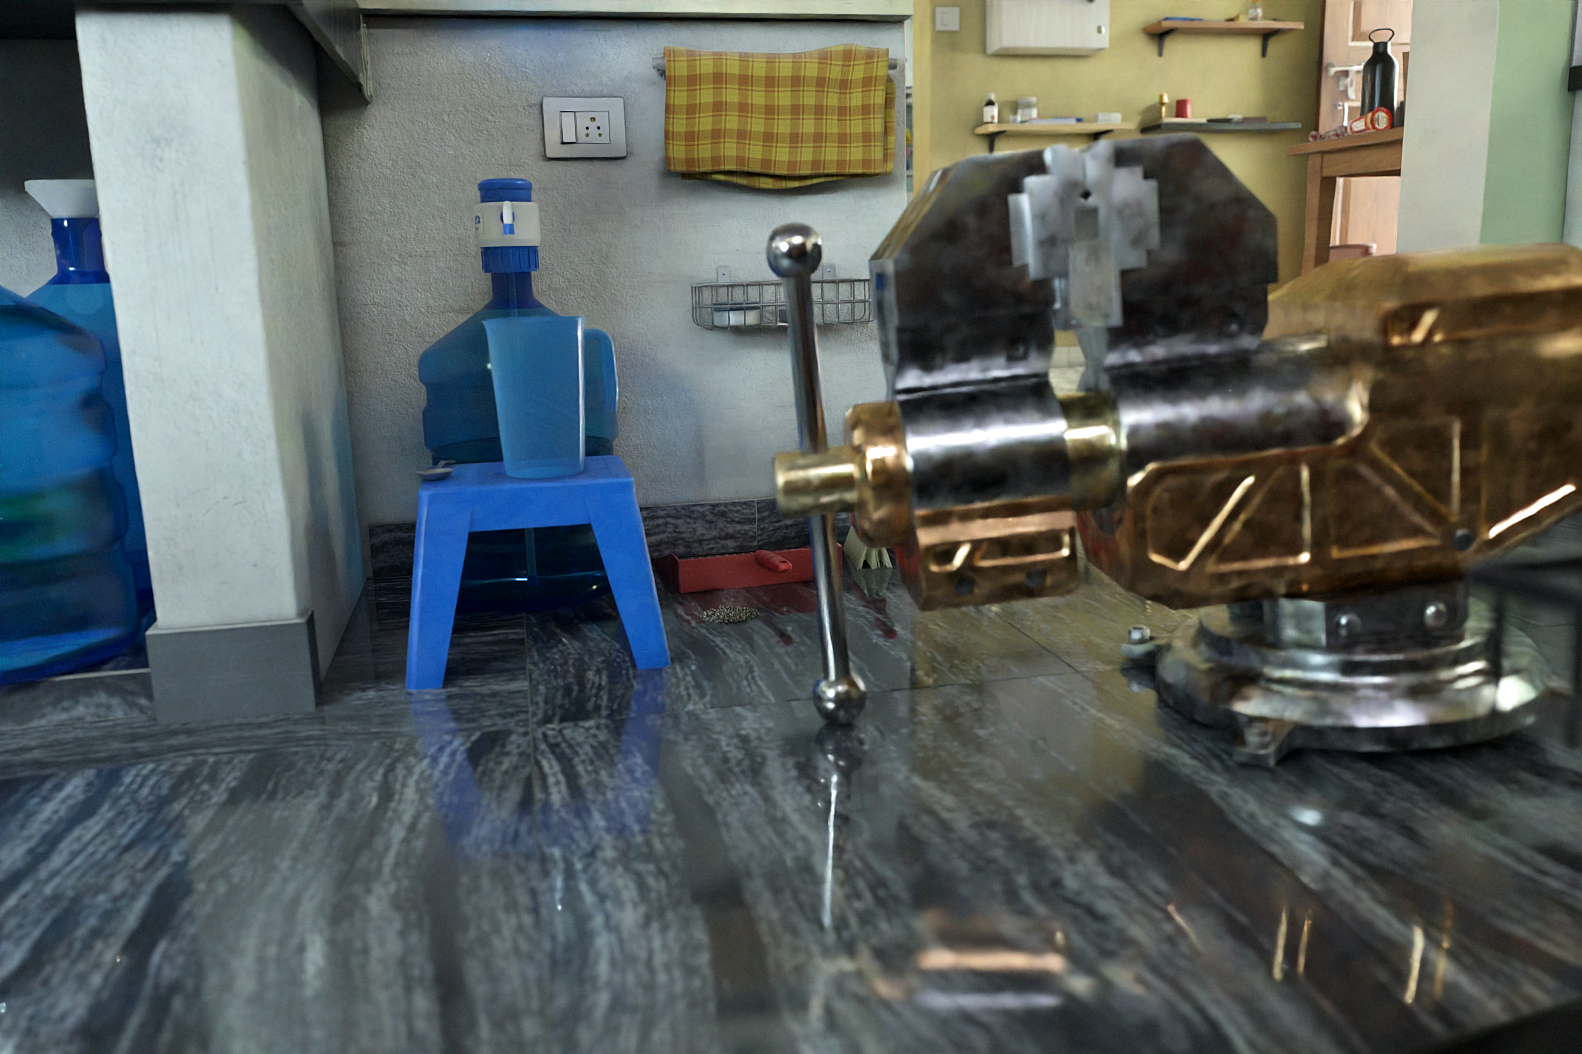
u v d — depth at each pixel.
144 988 0.830
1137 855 0.974
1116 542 1.212
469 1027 0.777
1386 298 1.105
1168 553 1.168
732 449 2.021
